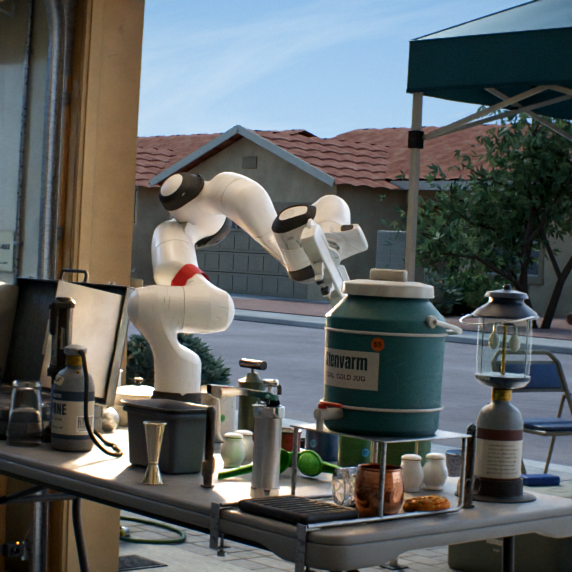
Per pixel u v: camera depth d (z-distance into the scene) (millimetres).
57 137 5200
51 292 4062
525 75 5438
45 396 3820
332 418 2795
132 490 2991
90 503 5287
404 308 2795
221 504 2790
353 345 2792
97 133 5235
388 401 2776
